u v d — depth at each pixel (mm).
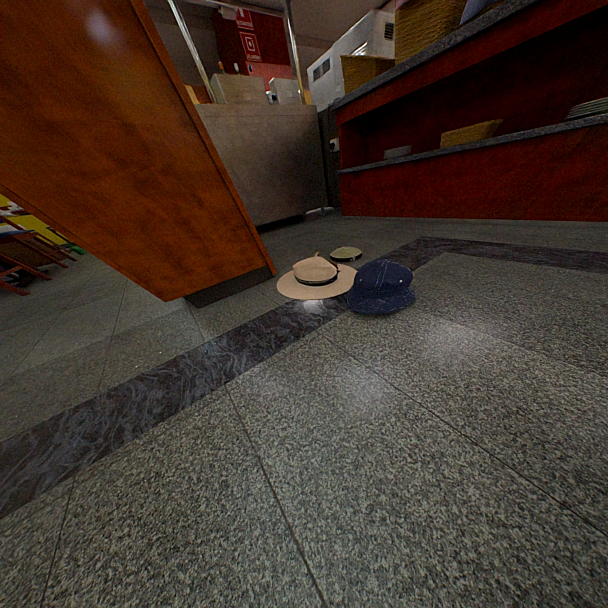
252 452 301
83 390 471
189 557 222
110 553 235
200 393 408
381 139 1286
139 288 1036
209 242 596
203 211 536
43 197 365
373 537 213
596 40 637
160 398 414
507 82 807
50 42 286
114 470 311
